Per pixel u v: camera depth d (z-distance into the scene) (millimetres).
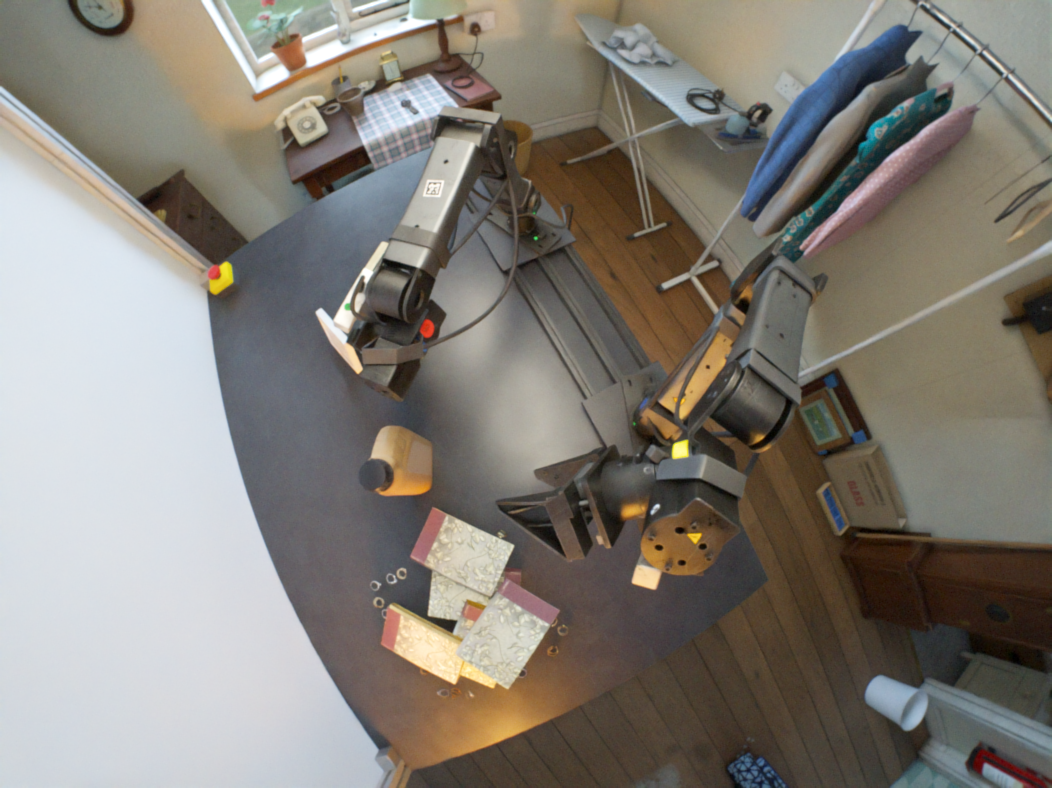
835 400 1497
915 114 471
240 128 1066
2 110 194
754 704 1352
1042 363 556
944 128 421
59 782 110
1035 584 572
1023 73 331
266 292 794
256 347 758
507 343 780
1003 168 480
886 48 447
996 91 401
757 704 1355
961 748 994
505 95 1665
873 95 487
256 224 1558
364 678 600
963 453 920
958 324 807
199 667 335
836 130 604
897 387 1160
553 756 1285
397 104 1174
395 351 428
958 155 574
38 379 258
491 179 517
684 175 1777
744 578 679
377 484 475
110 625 244
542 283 817
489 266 823
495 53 1382
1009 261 570
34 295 267
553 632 646
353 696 587
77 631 202
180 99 795
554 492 330
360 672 603
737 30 949
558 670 627
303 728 435
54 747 123
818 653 1414
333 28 1029
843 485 1556
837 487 1605
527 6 1183
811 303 338
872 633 1431
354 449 715
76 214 357
